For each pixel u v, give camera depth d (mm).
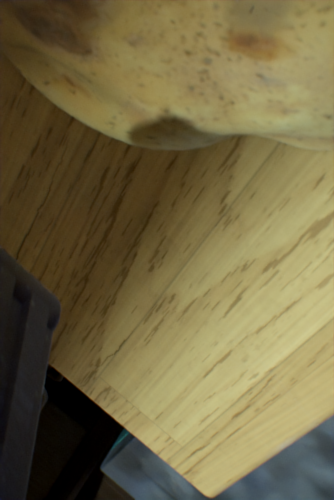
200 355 315
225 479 360
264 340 290
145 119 110
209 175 256
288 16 92
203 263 282
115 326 332
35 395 80
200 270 285
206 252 278
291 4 91
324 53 95
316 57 96
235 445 340
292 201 245
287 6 91
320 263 255
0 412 76
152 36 97
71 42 102
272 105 103
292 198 244
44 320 82
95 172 282
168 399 344
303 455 558
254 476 605
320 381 288
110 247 302
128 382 352
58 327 354
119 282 313
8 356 78
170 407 347
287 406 306
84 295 330
